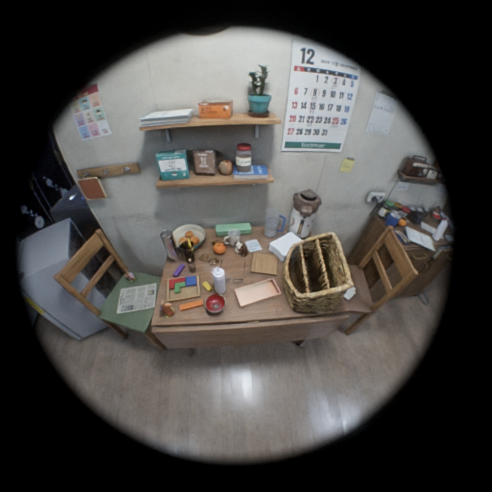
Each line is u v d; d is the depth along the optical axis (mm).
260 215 1374
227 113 794
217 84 810
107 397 1194
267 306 958
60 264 1031
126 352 1443
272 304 966
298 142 1019
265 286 1035
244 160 965
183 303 975
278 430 1086
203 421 1133
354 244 1666
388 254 1272
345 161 1109
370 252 1345
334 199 1310
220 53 717
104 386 1248
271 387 1281
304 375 1327
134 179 1116
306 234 1256
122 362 1386
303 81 805
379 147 1046
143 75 748
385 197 1313
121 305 1267
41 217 1804
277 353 1448
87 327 1444
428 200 1340
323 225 1481
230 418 1148
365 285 1360
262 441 1042
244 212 1347
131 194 1186
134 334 1551
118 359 1400
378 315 1627
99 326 1516
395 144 1027
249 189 1220
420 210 1348
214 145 1015
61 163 2078
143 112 866
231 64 753
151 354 1441
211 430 1094
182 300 987
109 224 1341
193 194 1221
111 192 1162
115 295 1327
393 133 979
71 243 1175
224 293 1013
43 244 1117
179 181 1003
